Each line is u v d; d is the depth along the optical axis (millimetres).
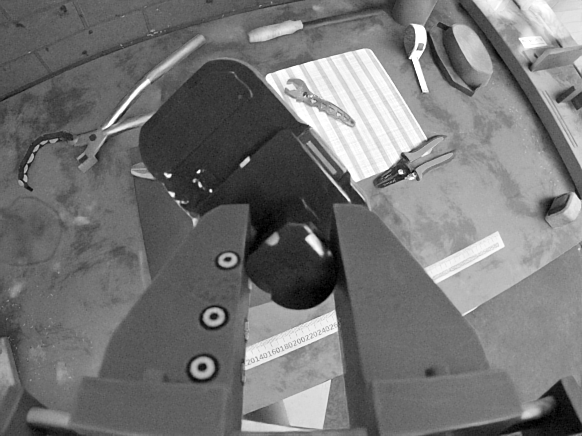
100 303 502
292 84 627
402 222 583
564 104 641
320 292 118
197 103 159
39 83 597
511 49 662
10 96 582
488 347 1445
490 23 680
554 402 76
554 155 660
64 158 553
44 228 520
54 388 459
